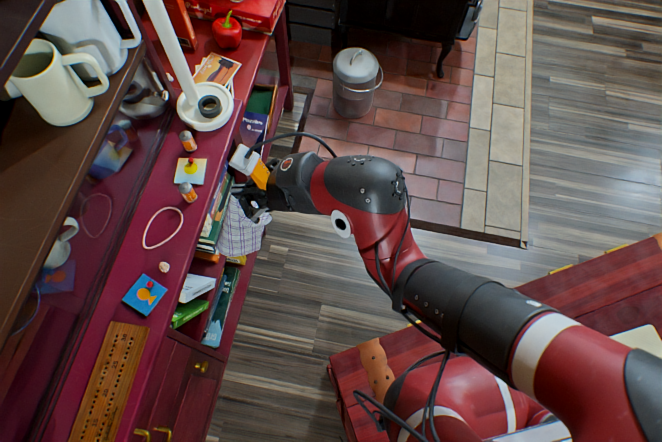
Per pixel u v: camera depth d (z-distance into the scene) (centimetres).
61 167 72.3
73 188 71.6
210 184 96.4
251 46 129.0
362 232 62.2
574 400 37.0
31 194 70.2
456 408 65.1
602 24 222.9
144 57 88.6
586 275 115.7
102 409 76.6
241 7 125.4
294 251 170.7
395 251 62.8
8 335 63.7
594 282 115.0
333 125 192.8
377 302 163.7
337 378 103.9
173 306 86.3
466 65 208.2
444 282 54.0
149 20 131.8
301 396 150.3
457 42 213.8
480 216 177.5
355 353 106.3
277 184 66.3
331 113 195.2
